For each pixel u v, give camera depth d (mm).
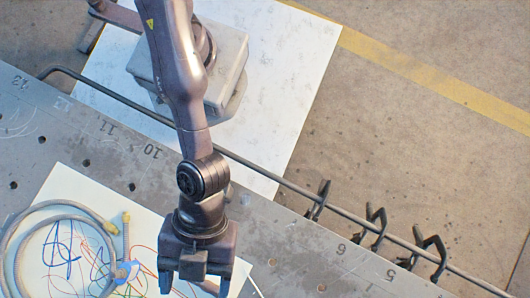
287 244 813
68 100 861
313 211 1027
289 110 1061
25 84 866
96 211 823
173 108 485
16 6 1823
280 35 1094
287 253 810
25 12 1818
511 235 1661
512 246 1654
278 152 1043
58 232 816
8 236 806
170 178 834
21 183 833
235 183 832
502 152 1716
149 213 822
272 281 802
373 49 1789
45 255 809
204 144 492
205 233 523
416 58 1783
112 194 828
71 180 833
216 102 883
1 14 1817
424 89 1761
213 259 541
